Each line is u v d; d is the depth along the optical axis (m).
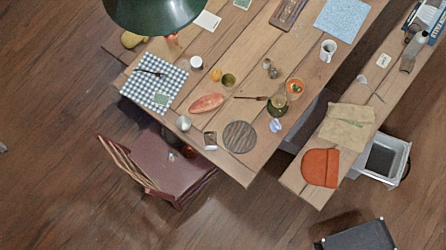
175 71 2.658
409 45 2.919
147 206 3.187
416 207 3.175
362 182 3.228
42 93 3.441
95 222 3.157
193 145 2.527
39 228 3.148
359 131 2.865
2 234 3.138
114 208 3.185
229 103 2.599
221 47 2.703
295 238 3.118
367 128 2.873
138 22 1.346
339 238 2.876
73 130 3.354
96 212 3.178
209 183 3.232
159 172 2.794
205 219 3.159
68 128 3.358
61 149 3.312
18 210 3.185
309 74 2.649
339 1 2.785
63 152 3.305
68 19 3.624
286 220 3.154
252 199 3.197
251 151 2.515
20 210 3.185
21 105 3.413
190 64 2.671
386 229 2.870
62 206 3.191
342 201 3.190
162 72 2.657
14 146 3.321
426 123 3.353
